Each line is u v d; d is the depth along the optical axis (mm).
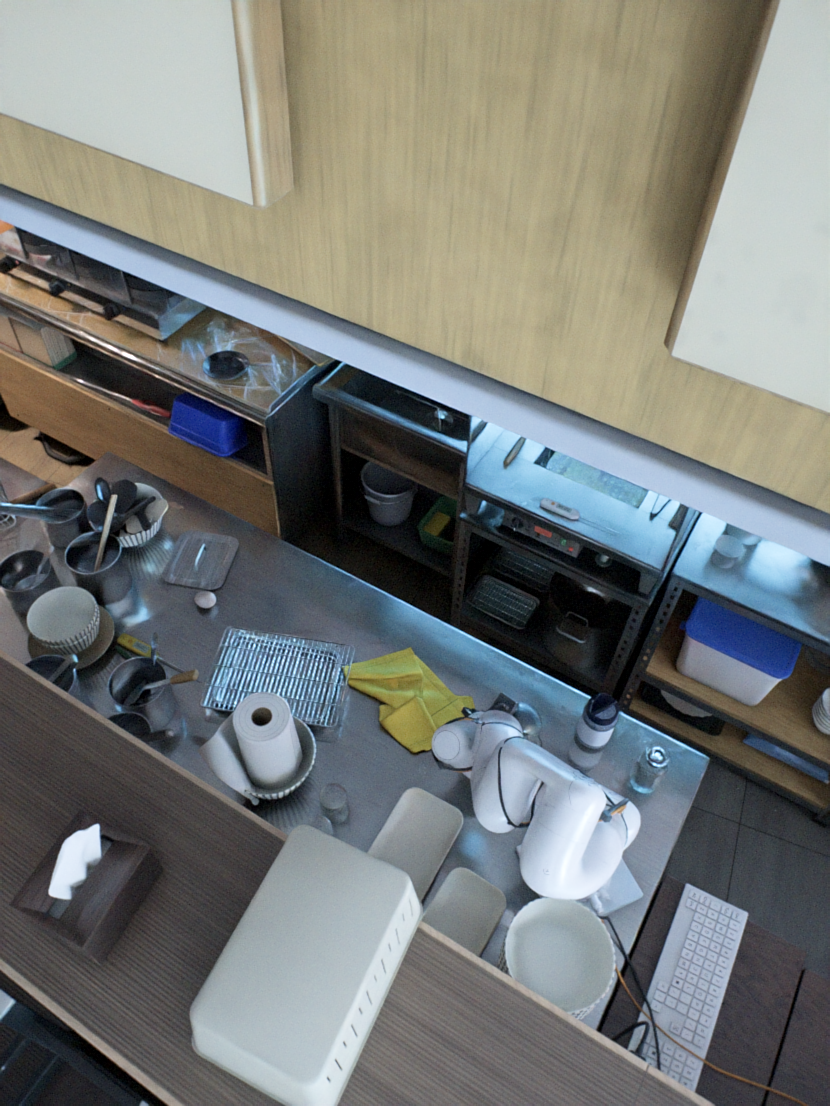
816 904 2466
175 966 1291
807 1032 1540
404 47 94
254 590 2141
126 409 2983
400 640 2059
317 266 123
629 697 2775
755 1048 1522
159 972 1285
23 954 1294
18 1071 1534
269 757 1671
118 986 1271
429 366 123
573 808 1190
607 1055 1231
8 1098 1507
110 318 2729
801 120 69
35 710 1558
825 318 78
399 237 112
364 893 1219
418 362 124
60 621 2000
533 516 2350
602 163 91
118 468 2397
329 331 128
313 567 2193
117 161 130
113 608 2094
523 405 118
